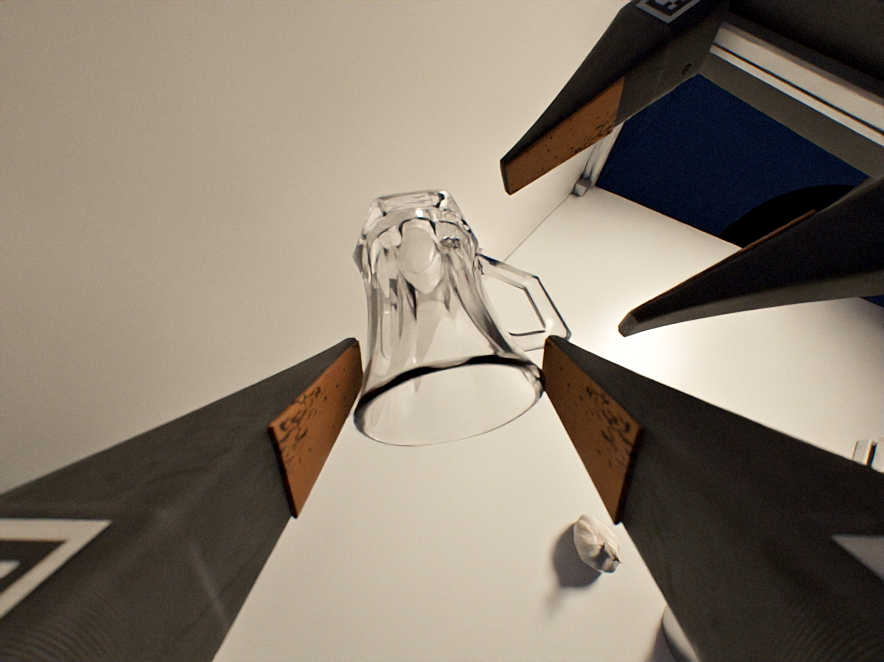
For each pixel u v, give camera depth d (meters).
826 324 0.520
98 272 0.150
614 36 0.116
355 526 0.419
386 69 0.200
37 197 0.122
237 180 0.172
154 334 0.187
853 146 0.102
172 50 0.126
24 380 0.153
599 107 0.118
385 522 0.419
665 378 0.492
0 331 0.137
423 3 0.194
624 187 1.846
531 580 0.380
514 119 0.350
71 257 0.140
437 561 0.395
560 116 0.117
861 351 0.494
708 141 2.017
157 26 0.120
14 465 0.172
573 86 0.118
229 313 0.218
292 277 0.242
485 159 0.353
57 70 0.109
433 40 0.214
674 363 0.503
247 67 0.147
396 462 0.455
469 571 0.388
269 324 0.252
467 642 0.356
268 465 0.054
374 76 0.197
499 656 0.349
